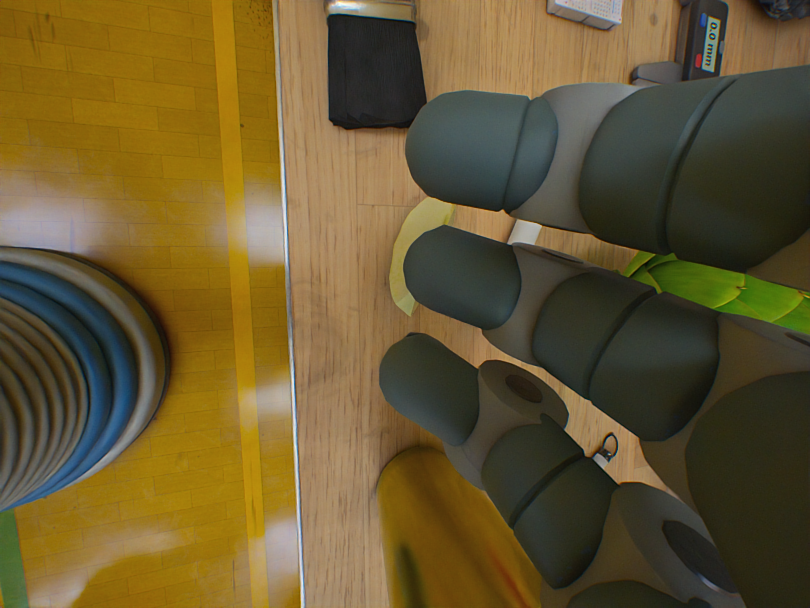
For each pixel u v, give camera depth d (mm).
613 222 55
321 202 195
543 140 60
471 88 213
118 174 861
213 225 935
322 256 199
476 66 213
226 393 994
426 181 72
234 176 935
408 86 189
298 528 217
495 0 211
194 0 864
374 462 224
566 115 59
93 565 946
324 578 223
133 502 957
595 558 58
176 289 927
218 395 989
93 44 818
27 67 788
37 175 816
